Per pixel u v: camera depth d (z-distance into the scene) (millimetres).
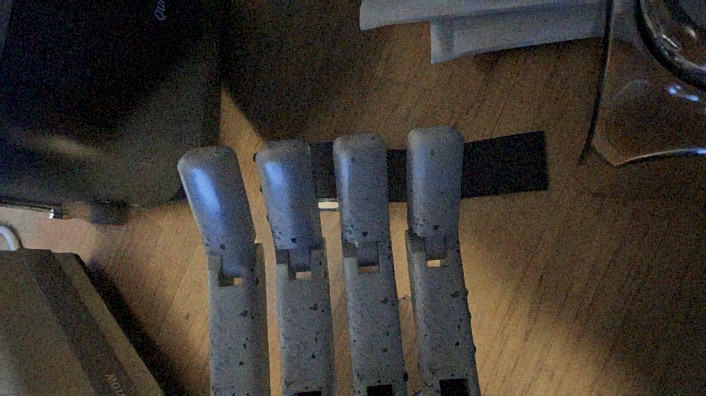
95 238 336
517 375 174
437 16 181
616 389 158
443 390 103
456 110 209
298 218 99
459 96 209
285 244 103
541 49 194
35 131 181
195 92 258
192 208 98
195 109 257
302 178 94
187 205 291
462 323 103
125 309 302
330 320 107
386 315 103
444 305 103
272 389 230
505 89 199
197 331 265
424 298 104
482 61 207
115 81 209
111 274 318
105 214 238
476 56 209
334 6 260
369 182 95
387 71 232
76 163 202
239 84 289
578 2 160
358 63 243
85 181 213
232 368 102
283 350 103
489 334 182
